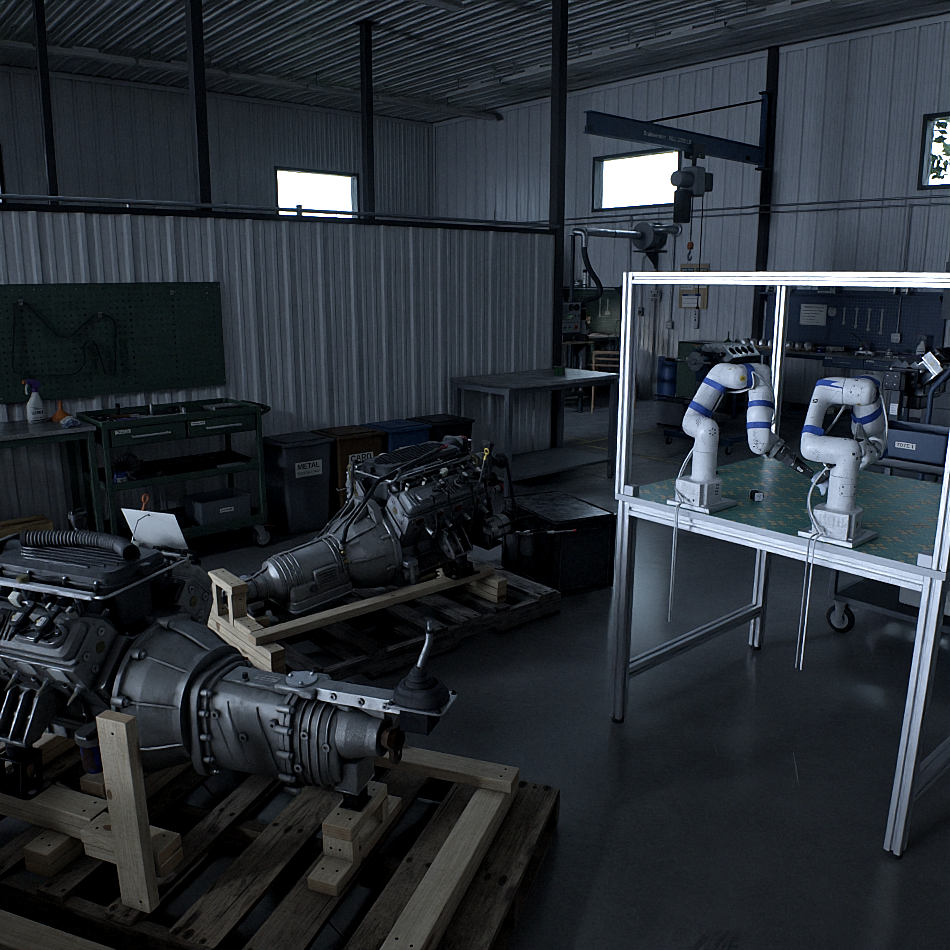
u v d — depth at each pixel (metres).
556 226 7.108
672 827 2.549
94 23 8.872
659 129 8.705
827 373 10.037
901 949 2.041
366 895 2.258
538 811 2.417
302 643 3.875
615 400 7.024
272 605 4.132
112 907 2.011
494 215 14.013
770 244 10.349
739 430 9.531
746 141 10.373
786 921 2.150
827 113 9.532
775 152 10.102
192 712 2.188
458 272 6.564
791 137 9.915
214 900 2.046
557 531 4.209
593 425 9.834
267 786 2.534
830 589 3.952
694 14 8.726
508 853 2.234
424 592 3.793
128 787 1.916
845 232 9.600
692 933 2.116
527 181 13.346
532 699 3.357
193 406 5.272
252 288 5.452
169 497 5.350
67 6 8.300
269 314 5.586
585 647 3.840
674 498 2.844
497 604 3.999
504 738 3.066
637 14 8.704
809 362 10.194
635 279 2.779
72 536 2.390
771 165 10.117
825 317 9.891
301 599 3.603
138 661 2.201
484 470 4.115
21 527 4.371
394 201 14.707
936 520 2.633
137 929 1.969
